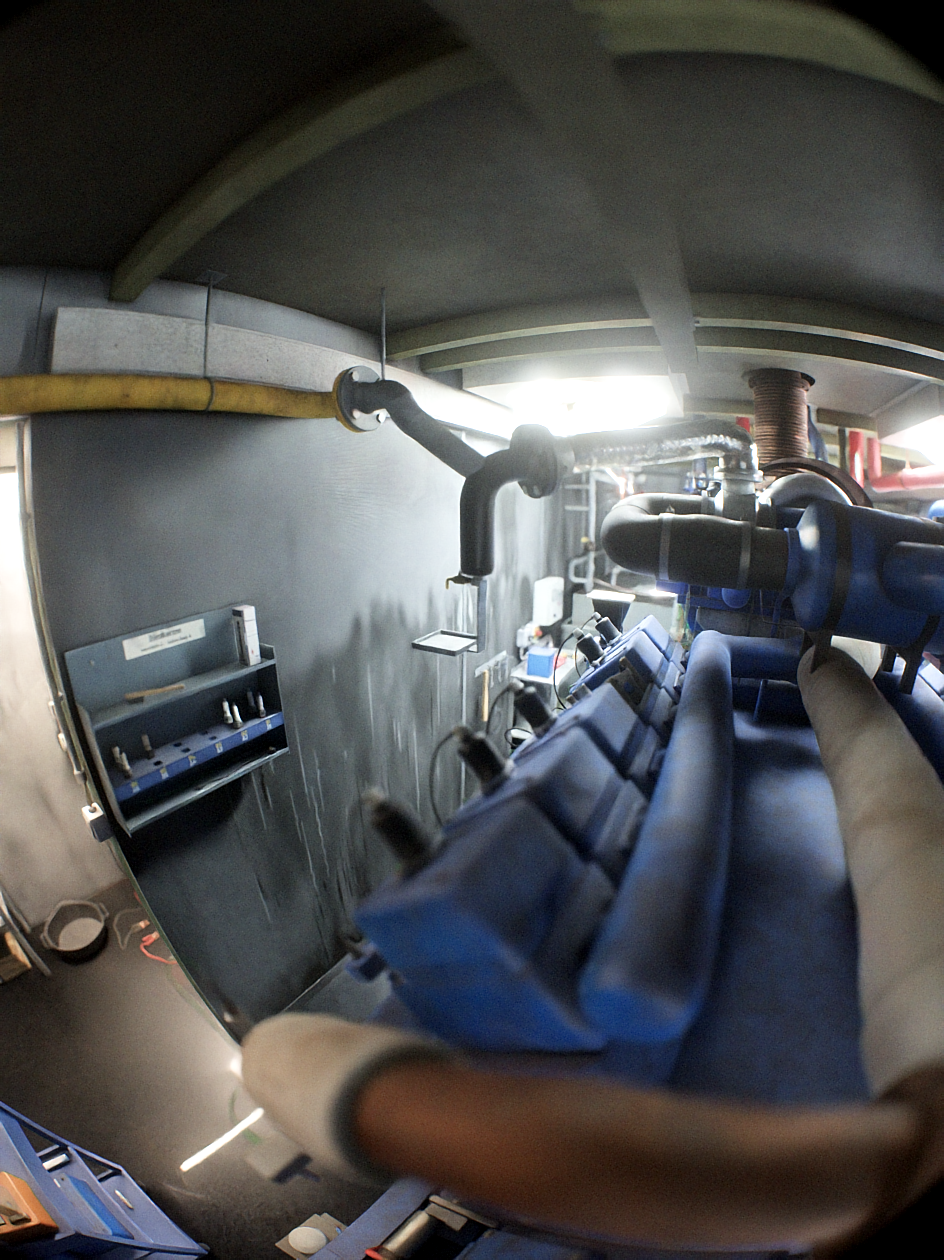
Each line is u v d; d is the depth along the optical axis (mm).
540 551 2908
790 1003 414
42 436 653
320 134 340
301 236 706
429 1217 335
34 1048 885
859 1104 173
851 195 273
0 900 1296
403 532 1704
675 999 288
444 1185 132
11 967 1208
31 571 721
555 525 3100
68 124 188
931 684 886
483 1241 255
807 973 454
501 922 431
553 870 520
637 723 907
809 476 1056
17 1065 749
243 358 953
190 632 1040
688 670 1112
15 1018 982
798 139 220
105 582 841
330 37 189
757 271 662
